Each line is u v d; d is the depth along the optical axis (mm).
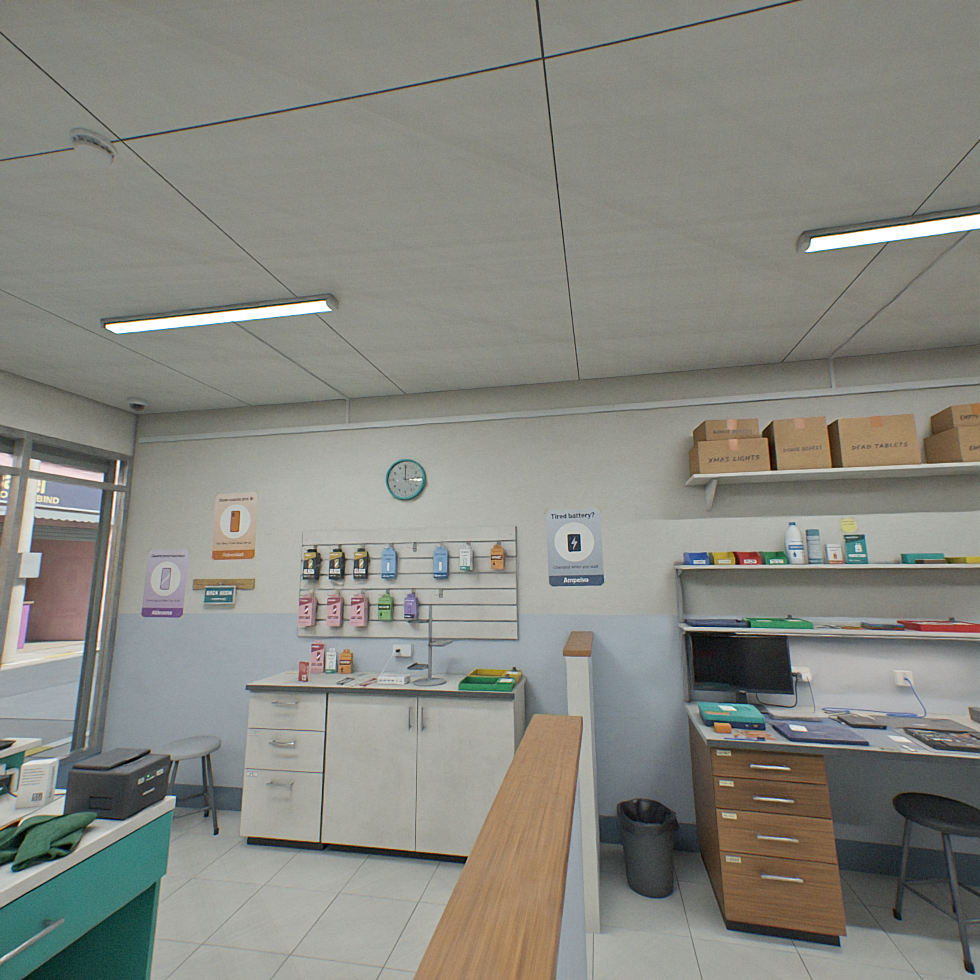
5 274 2184
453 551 3382
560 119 1443
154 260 2077
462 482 3460
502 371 3241
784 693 2769
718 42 1249
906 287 2339
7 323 2602
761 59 1293
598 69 1306
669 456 3214
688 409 3234
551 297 2366
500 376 3324
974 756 2141
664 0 1158
